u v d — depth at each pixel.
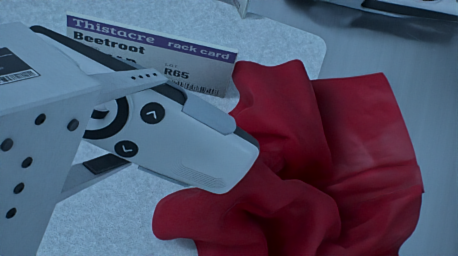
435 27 0.828
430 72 0.811
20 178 0.457
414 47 0.818
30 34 0.480
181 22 0.795
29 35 0.478
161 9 0.797
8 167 0.444
